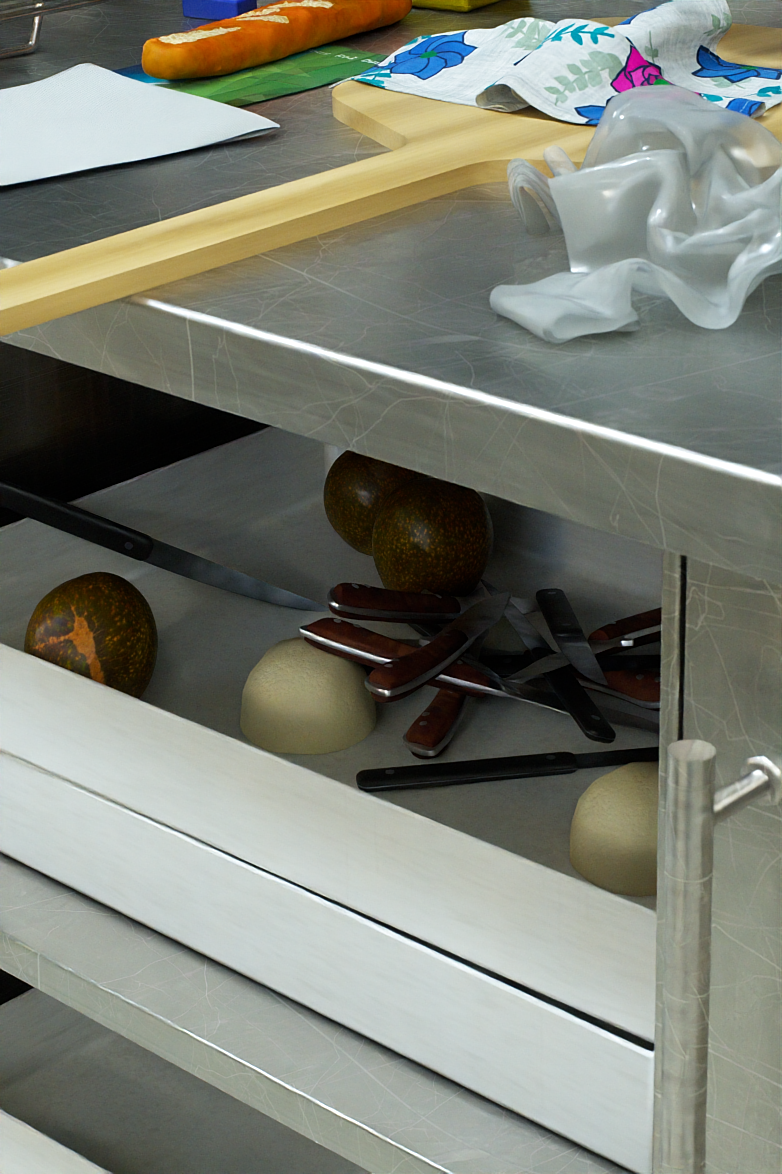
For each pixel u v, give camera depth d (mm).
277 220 1235
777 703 1007
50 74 1580
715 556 979
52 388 1689
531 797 1429
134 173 1364
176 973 1417
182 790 1395
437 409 1056
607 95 1415
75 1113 1731
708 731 1036
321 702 1474
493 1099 1297
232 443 1754
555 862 1364
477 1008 1283
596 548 1688
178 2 1771
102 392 1721
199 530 1752
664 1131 1042
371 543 1696
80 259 1184
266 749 1486
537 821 1404
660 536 995
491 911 1260
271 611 1663
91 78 1525
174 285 1182
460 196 1307
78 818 1471
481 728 1506
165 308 1156
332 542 1763
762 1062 1070
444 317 1130
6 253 1235
